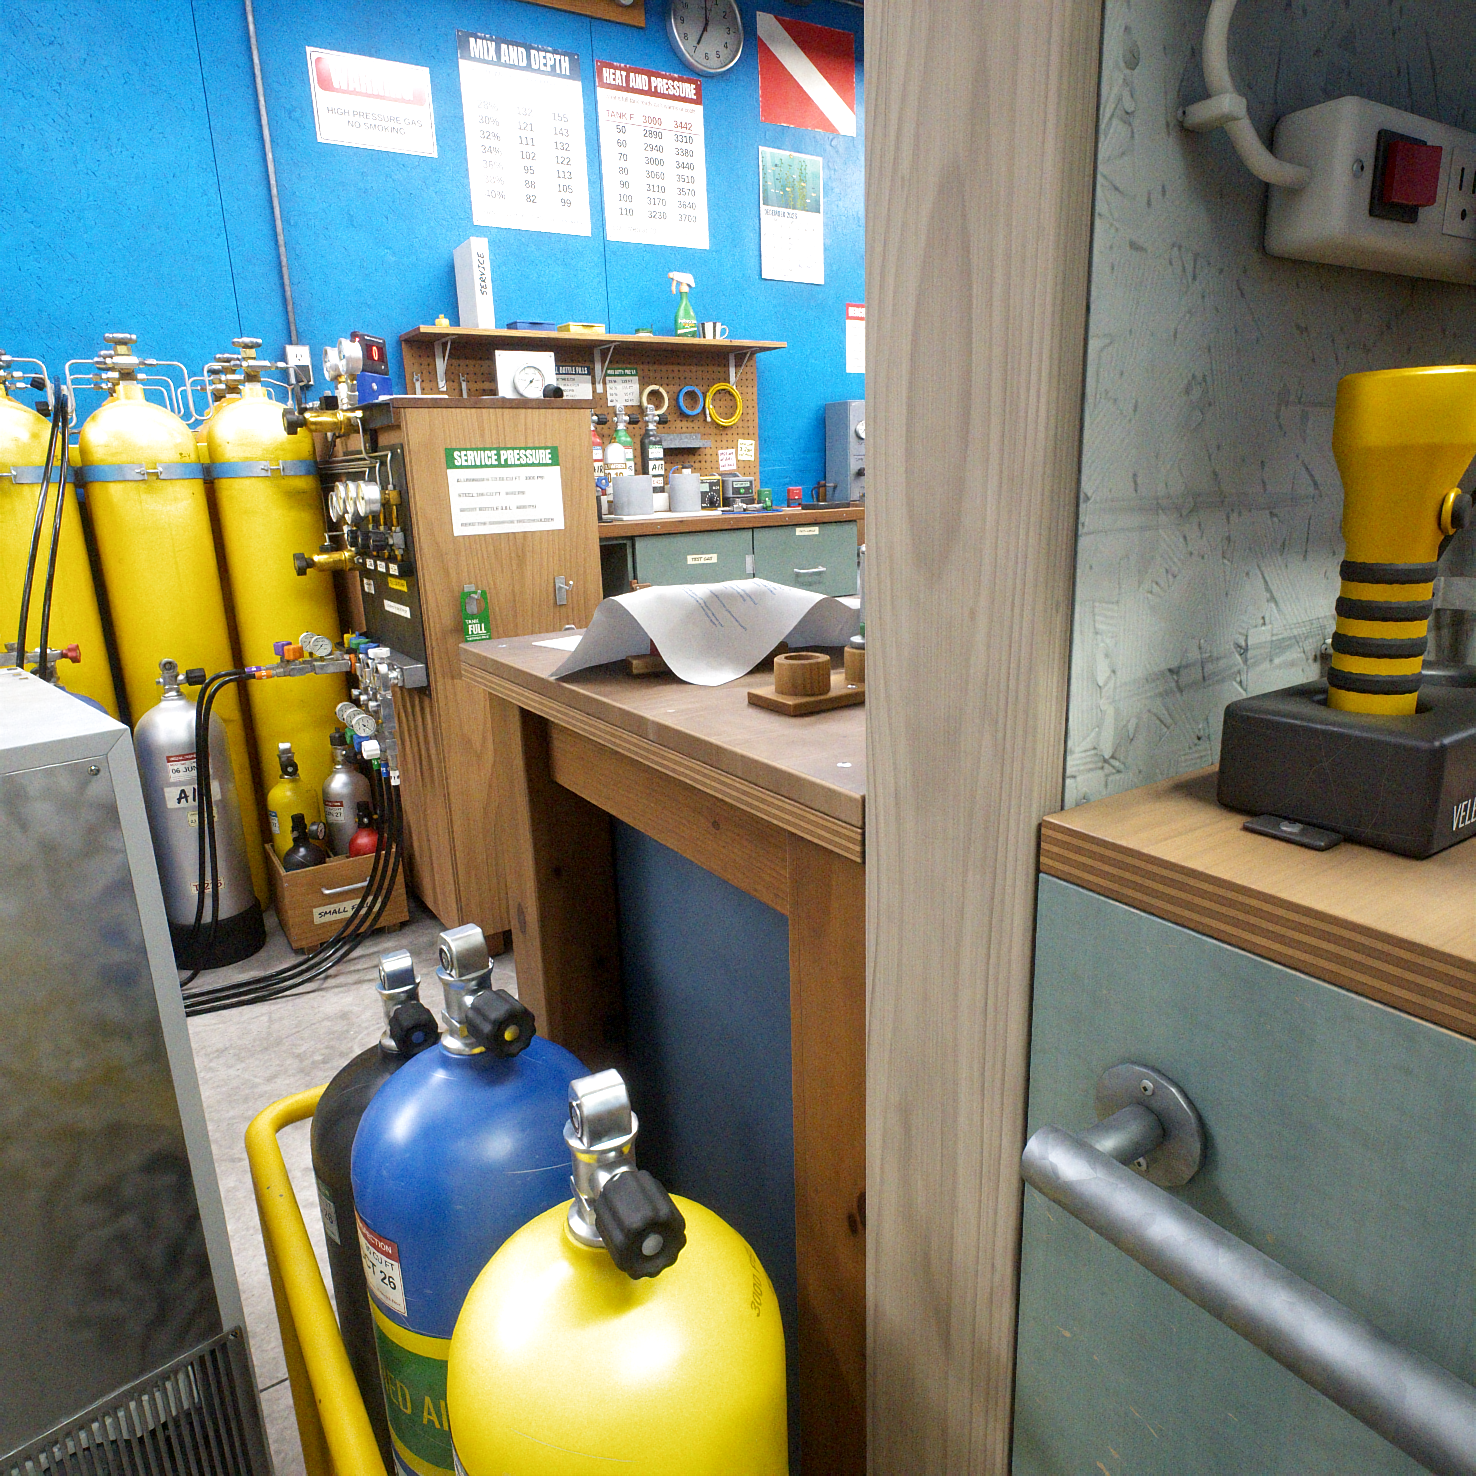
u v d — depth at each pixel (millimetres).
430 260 3254
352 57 3021
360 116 3063
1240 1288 306
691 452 3875
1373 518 373
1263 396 451
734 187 3784
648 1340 493
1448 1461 259
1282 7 407
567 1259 522
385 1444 930
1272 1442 376
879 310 446
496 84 3255
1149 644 442
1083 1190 352
